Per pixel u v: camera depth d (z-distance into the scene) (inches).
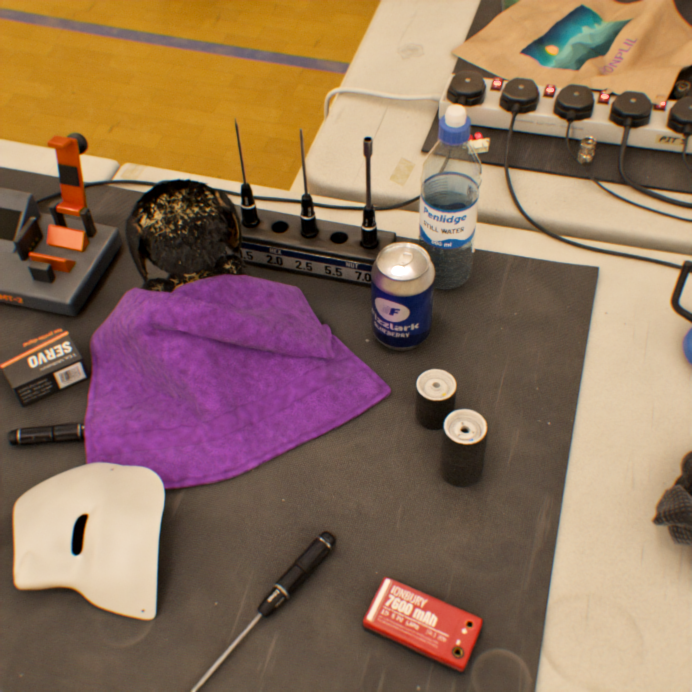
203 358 37.99
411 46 56.47
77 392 40.49
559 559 35.01
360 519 36.12
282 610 33.90
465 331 41.99
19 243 43.20
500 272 44.24
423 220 41.10
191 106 102.08
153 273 44.92
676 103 48.18
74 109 102.17
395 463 37.67
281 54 107.67
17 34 111.27
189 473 37.41
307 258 43.49
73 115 101.51
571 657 32.72
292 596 34.22
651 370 40.47
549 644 33.02
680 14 57.03
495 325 42.16
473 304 43.01
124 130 99.72
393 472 37.41
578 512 36.23
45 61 107.82
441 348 41.41
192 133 99.15
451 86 49.92
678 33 55.17
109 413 39.04
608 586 34.31
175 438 38.24
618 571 34.67
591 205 47.17
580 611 33.74
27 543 34.72
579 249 45.25
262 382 39.18
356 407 39.27
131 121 100.66
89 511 34.78
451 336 41.83
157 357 38.13
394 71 54.96
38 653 33.29
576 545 35.36
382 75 54.75
